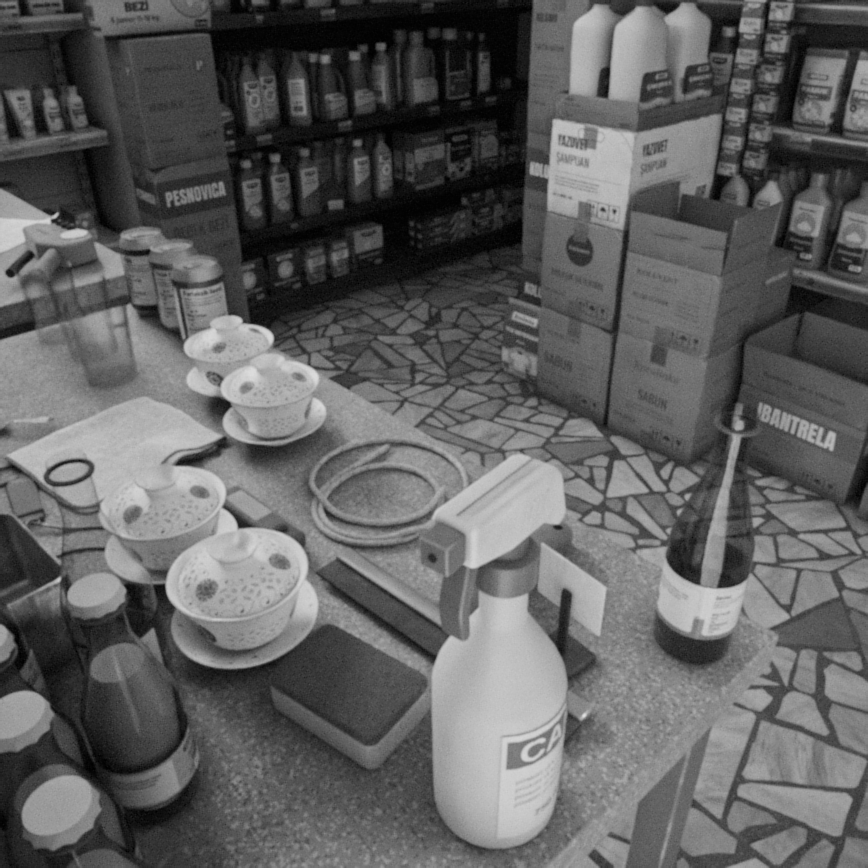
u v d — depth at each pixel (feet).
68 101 8.215
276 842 1.551
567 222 7.600
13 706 1.143
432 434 8.140
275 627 1.884
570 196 7.477
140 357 3.412
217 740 1.754
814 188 7.498
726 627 1.857
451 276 12.018
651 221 6.846
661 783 2.242
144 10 7.536
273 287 10.451
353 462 2.698
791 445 7.207
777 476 7.439
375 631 2.031
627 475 7.476
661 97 6.872
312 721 1.734
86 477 1.519
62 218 8.961
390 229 12.811
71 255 4.250
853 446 6.740
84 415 2.991
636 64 6.581
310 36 10.589
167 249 3.480
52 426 2.924
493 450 7.870
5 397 3.119
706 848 4.375
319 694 1.729
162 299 3.536
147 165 8.079
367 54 11.278
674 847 2.416
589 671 1.911
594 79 6.935
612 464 7.642
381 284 11.773
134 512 2.070
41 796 1.019
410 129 11.409
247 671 1.922
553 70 7.657
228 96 9.190
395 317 10.713
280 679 1.765
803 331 7.710
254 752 1.727
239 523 2.383
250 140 9.374
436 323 10.535
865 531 6.724
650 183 7.153
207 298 3.293
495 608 1.309
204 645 1.940
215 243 8.828
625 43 6.573
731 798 4.635
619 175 6.997
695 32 6.870
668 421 7.539
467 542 1.117
